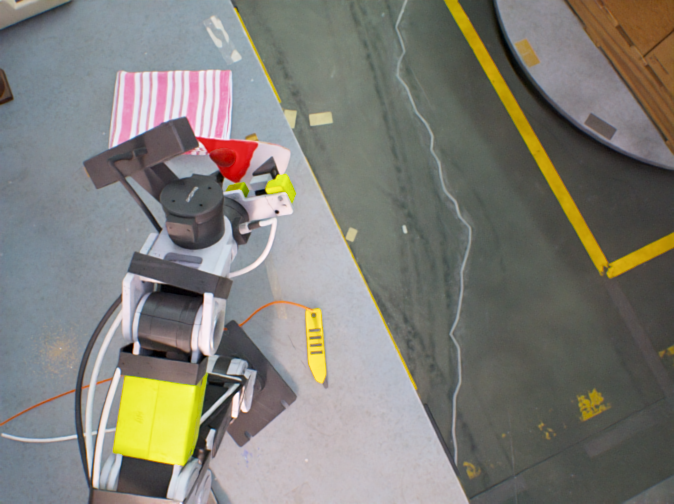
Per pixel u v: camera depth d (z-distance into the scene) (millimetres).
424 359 1690
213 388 622
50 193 866
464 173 1816
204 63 914
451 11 1943
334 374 808
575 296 1730
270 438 789
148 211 433
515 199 1797
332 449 786
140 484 411
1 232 853
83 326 822
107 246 848
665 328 1709
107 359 812
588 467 1623
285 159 607
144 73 883
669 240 1768
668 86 1629
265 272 840
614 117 1773
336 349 815
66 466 781
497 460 1628
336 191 1803
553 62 1814
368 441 788
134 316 415
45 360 812
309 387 804
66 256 845
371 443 788
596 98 1787
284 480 777
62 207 861
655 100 1701
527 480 1616
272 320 824
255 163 583
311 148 1835
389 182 1810
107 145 883
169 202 410
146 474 411
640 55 1667
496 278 1743
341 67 1897
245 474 779
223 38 924
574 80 1801
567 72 1807
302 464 782
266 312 827
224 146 579
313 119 1856
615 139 1757
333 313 827
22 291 834
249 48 920
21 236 852
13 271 840
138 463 412
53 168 875
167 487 411
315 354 806
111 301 830
